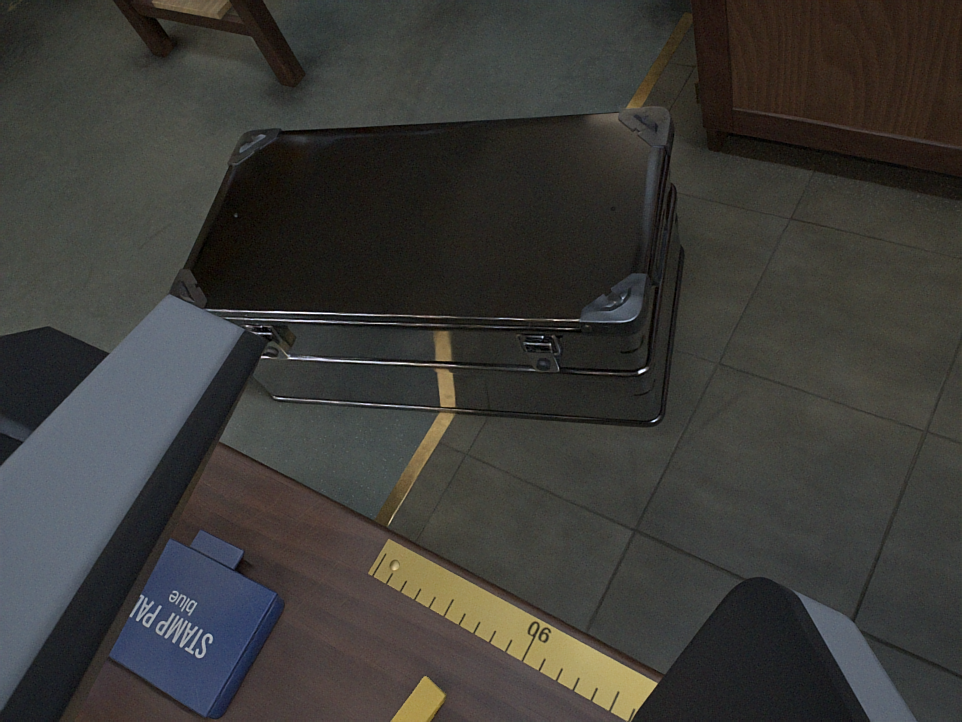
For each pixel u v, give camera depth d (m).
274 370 1.640
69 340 0.052
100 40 2.682
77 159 2.393
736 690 0.062
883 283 1.518
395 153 1.527
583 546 1.426
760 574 1.327
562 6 2.146
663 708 0.069
